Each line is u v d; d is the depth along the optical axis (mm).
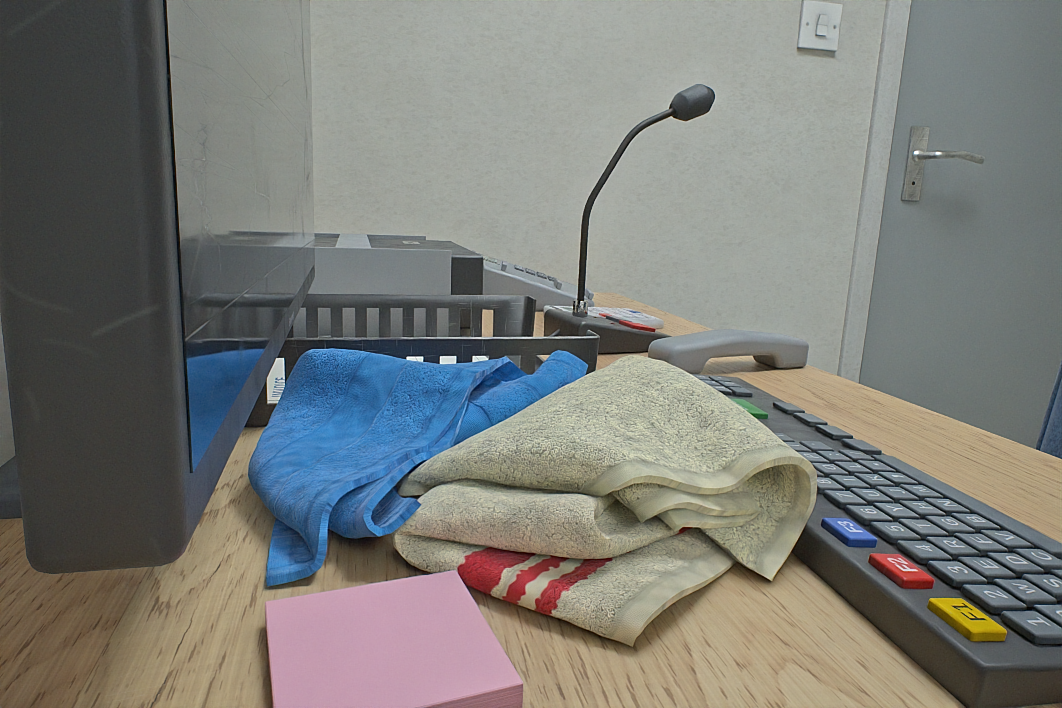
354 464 357
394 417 392
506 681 230
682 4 1301
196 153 158
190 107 153
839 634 280
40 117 124
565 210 1328
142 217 132
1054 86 1523
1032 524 390
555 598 276
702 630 279
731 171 1389
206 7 170
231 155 204
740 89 1359
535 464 317
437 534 308
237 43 216
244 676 242
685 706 236
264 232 277
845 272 1494
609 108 1309
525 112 1275
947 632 254
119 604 281
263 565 315
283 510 328
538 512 294
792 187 1426
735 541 325
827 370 1534
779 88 1377
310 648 243
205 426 166
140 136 129
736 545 324
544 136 1291
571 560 300
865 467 428
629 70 1303
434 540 316
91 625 267
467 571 296
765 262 1446
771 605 299
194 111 157
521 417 358
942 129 1481
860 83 1415
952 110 1477
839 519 337
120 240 131
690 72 1330
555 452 314
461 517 304
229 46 202
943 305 1571
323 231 1237
